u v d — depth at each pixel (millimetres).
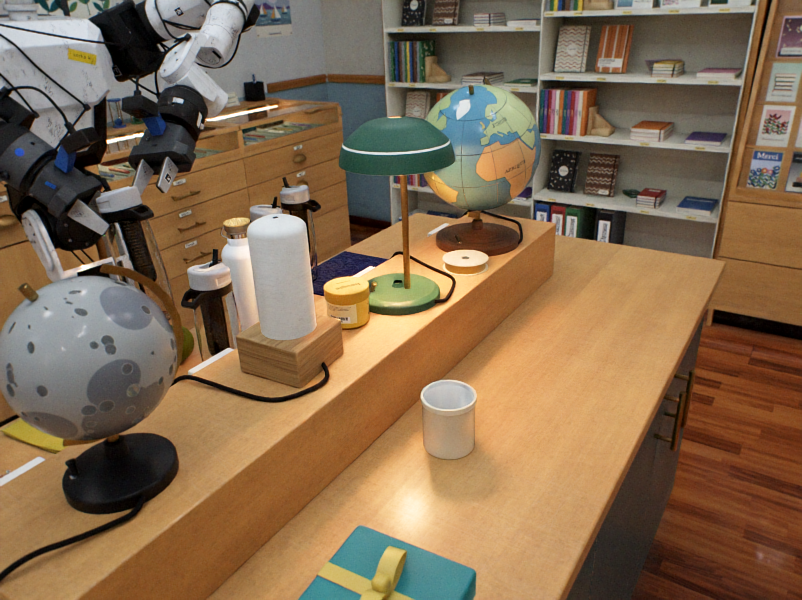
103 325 604
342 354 969
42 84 1259
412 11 3496
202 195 2809
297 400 861
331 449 886
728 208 2706
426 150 962
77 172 1054
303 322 891
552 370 1151
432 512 843
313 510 854
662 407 1310
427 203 4092
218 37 1244
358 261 1658
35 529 663
